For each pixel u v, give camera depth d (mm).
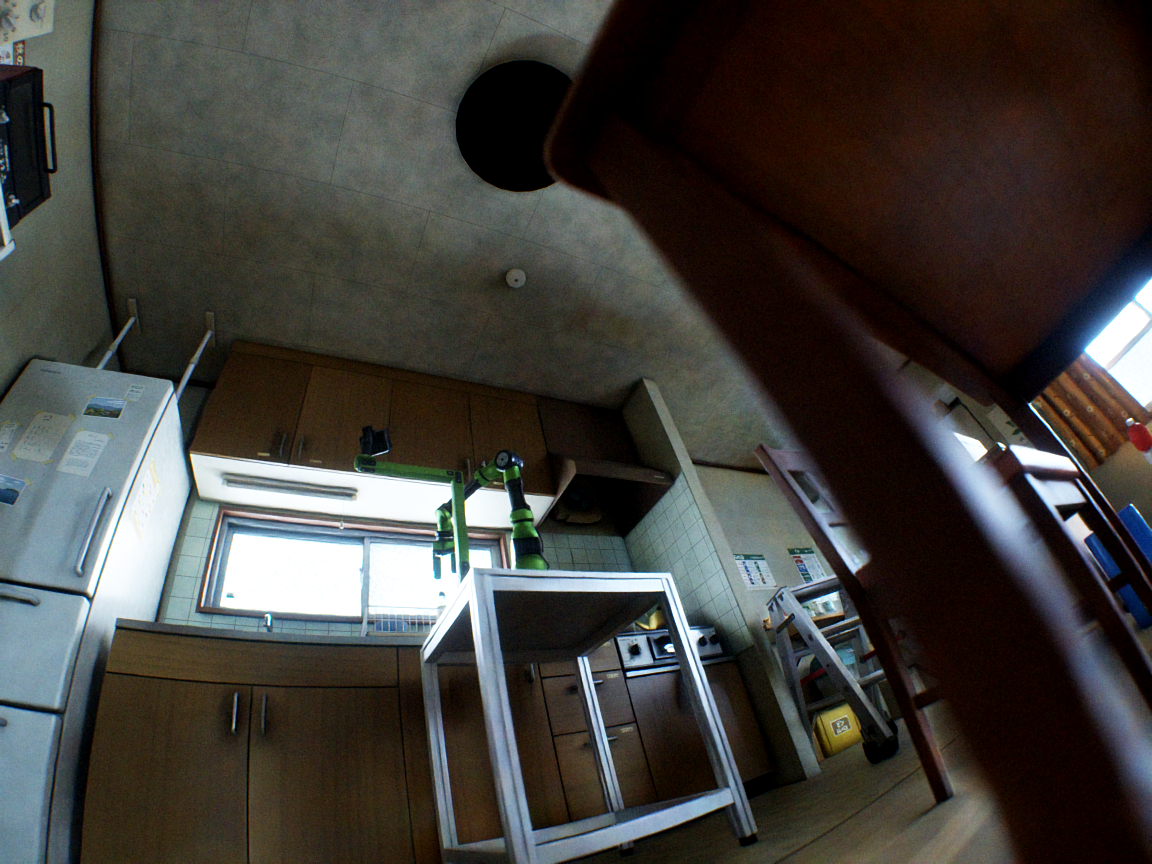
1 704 654
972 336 752
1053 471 616
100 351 1732
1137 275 648
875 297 522
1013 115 424
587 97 364
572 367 2893
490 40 1489
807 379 175
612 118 358
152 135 1318
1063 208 551
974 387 893
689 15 305
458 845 1008
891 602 134
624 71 352
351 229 1921
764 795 1618
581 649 1537
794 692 1880
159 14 1016
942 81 388
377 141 1671
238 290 1951
